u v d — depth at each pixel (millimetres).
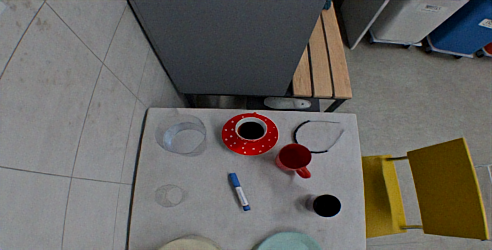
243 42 719
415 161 853
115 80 554
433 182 773
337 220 643
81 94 430
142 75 710
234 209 648
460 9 1302
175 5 560
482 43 1451
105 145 529
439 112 1583
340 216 646
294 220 641
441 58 1750
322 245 620
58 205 373
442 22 1368
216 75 935
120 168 605
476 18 1224
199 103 1554
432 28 1436
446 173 724
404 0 1226
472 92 1654
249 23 630
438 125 1549
